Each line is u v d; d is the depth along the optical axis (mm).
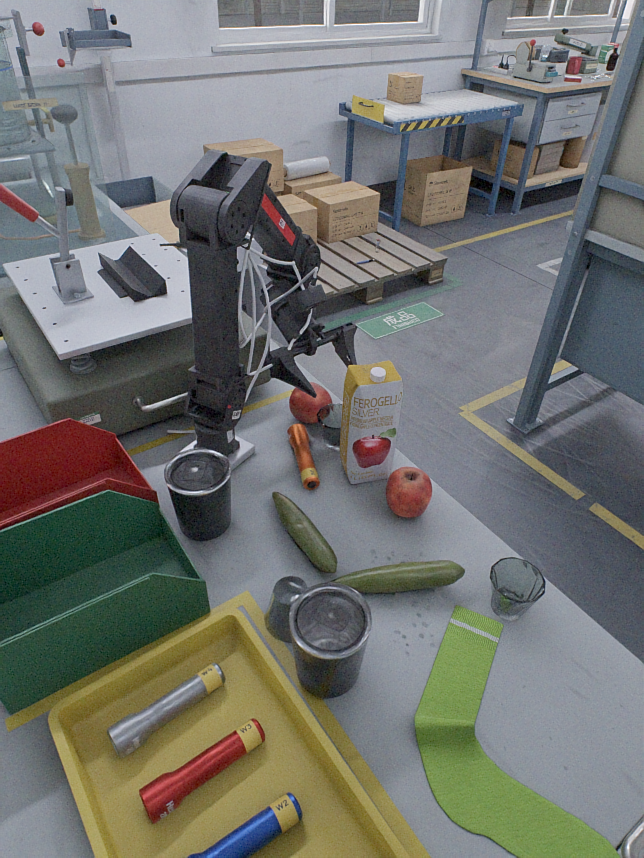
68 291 982
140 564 786
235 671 676
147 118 3121
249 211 746
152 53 2971
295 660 644
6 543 687
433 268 3212
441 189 3847
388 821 569
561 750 625
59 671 639
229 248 751
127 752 589
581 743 631
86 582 762
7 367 1134
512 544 1864
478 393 2488
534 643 720
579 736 637
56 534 721
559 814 576
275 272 968
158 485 905
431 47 3851
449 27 3877
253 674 674
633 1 4814
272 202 815
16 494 847
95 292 1007
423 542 836
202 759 577
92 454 891
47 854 540
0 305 1073
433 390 2494
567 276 1897
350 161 3844
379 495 904
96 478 907
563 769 610
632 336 1899
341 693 653
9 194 863
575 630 736
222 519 810
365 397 806
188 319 953
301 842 550
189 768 570
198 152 3374
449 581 751
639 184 1637
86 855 540
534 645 718
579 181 4825
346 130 3851
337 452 977
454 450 2202
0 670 588
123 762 598
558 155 4282
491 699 665
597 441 2270
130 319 941
